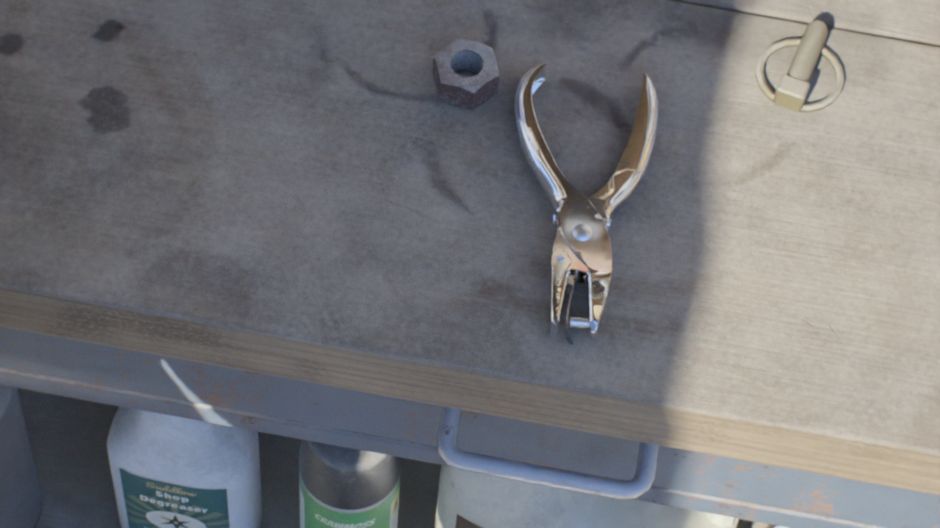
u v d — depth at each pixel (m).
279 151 1.075
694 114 1.101
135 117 1.081
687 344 1.033
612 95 1.104
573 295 1.043
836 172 1.088
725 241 1.063
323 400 1.163
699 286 1.049
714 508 1.189
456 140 1.085
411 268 1.046
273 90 1.094
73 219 1.049
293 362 1.041
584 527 1.421
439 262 1.048
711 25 1.130
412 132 1.086
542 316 1.036
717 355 1.031
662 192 1.076
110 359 1.165
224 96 1.090
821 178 1.085
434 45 1.114
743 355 1.031
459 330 1.030
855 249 1.065
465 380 1.027
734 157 1.089
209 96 1.090
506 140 1.086
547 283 1.046
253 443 1.524
